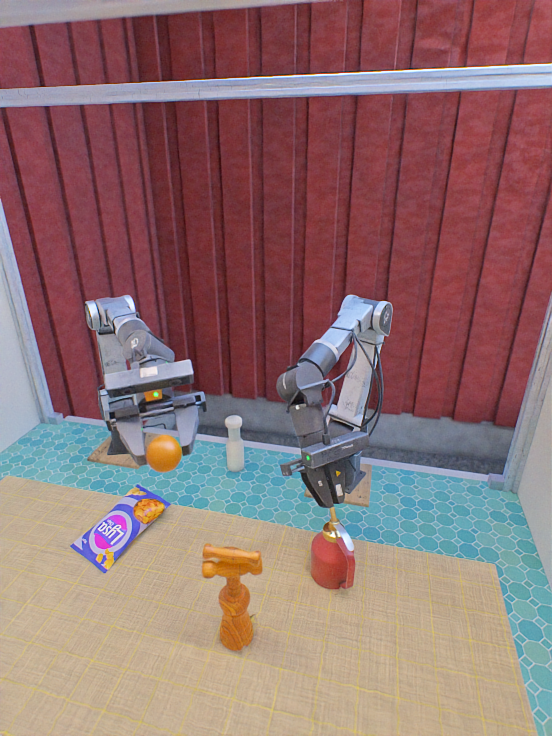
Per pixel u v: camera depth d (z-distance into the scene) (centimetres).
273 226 211.8
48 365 157.8
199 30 185.0
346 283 215.5
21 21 47.1
